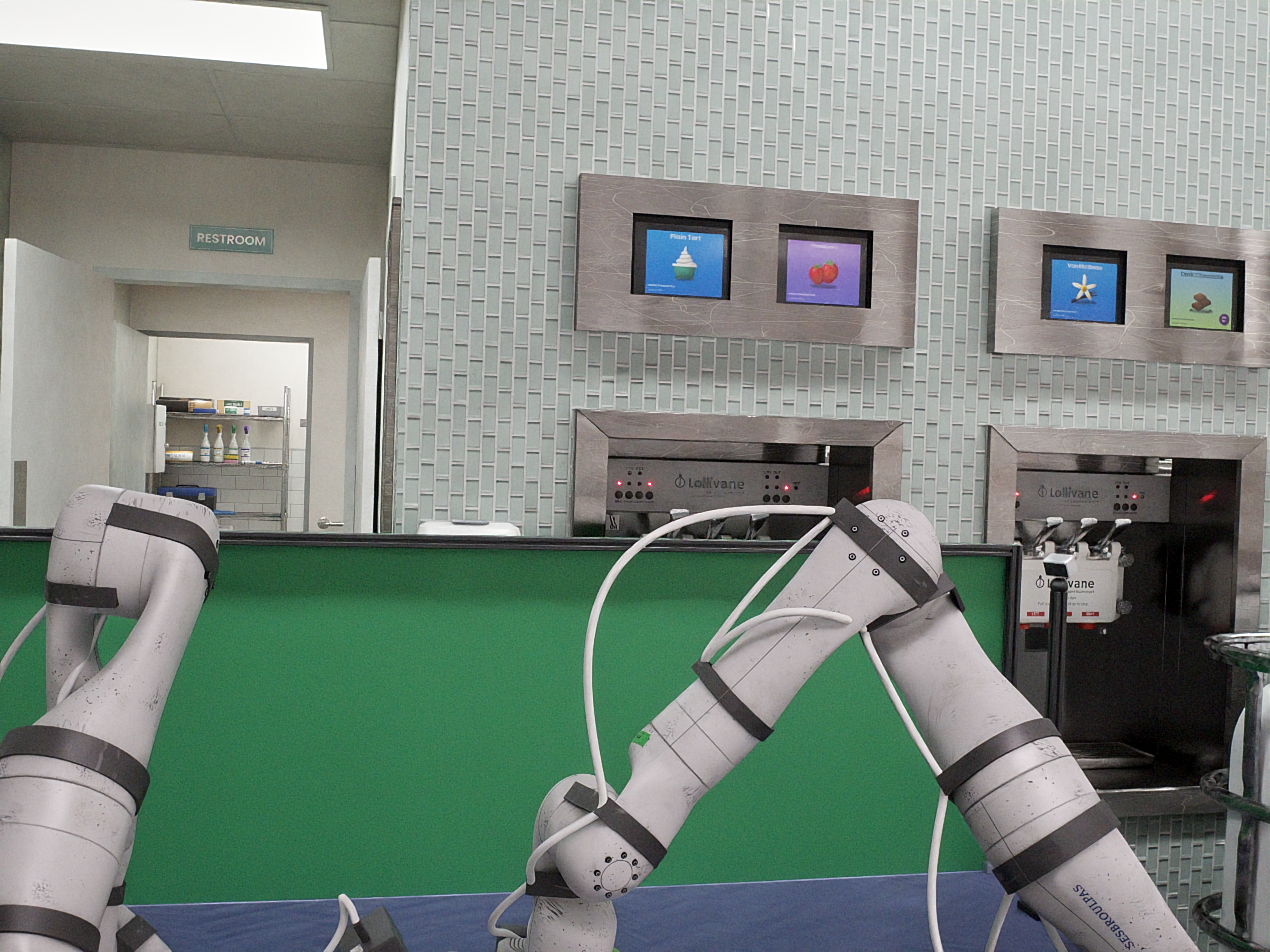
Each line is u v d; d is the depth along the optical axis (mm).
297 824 1853
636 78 2114
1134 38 2309
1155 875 2366
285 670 1844
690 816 1981
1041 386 2288
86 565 839
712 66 2141
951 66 2234
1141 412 2332
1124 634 2651
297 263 5431
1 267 5103
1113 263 2290
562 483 2107
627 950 1712
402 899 1876
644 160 2121
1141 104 2316
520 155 2078
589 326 2075
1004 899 916
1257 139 2371
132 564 843
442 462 2064
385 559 1870
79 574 840
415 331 2049
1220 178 2356
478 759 1908
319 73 4113
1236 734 1900
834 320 2165
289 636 1844
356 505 5115
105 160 5254
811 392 2194
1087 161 2295
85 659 878
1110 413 2319
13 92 4420
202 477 9040
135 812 787
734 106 2151
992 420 2268
